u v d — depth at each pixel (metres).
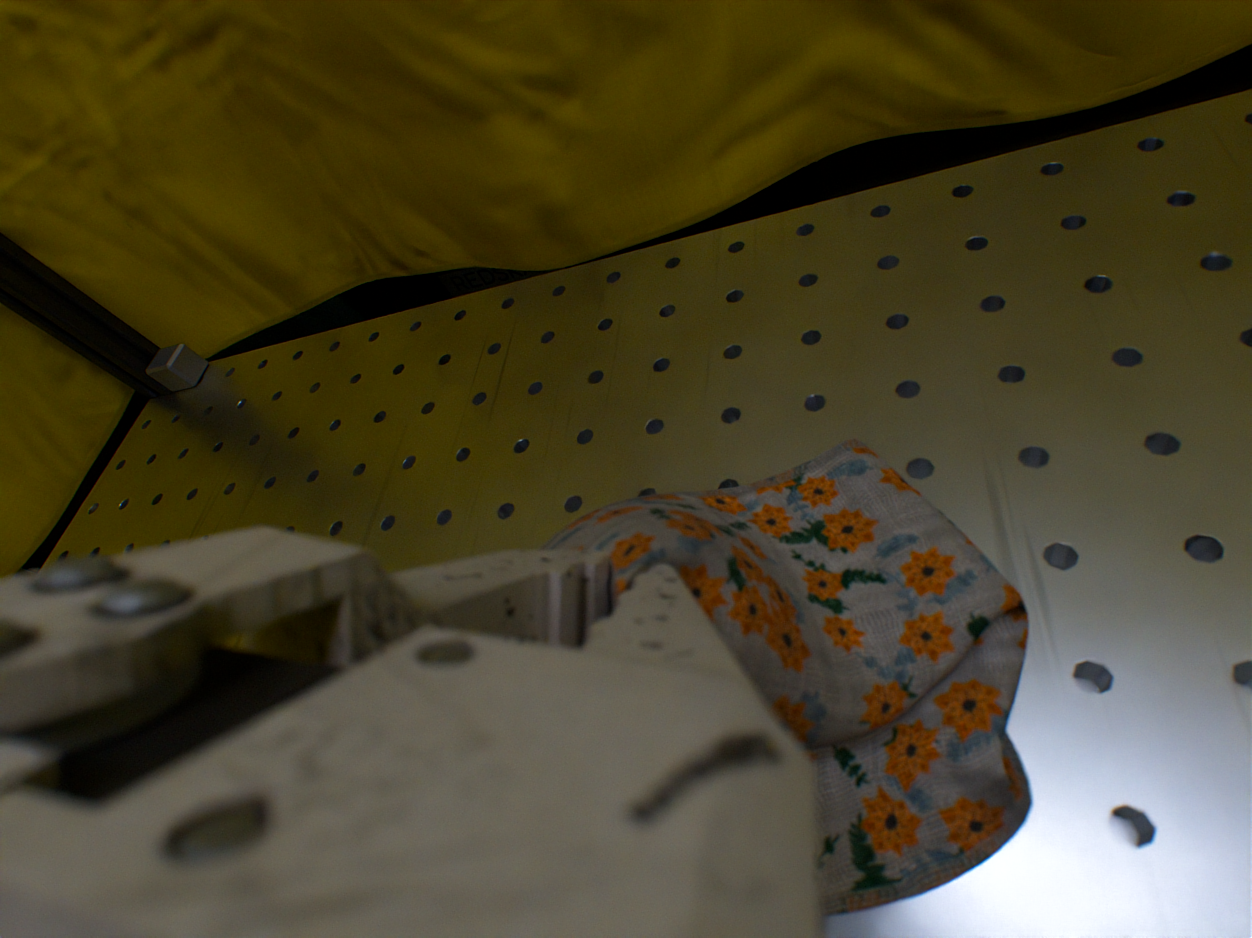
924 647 0.128
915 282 0.197
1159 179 0.183
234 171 0.286
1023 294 0.180
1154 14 0.185
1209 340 0.153
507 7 0.195
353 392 0.286
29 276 0.305
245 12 0.222
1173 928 0.105
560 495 0.206
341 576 0.062
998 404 0.165
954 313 0.185
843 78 0.224
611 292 0.253
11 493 0.312
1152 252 0.171
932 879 0.119
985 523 0.151
